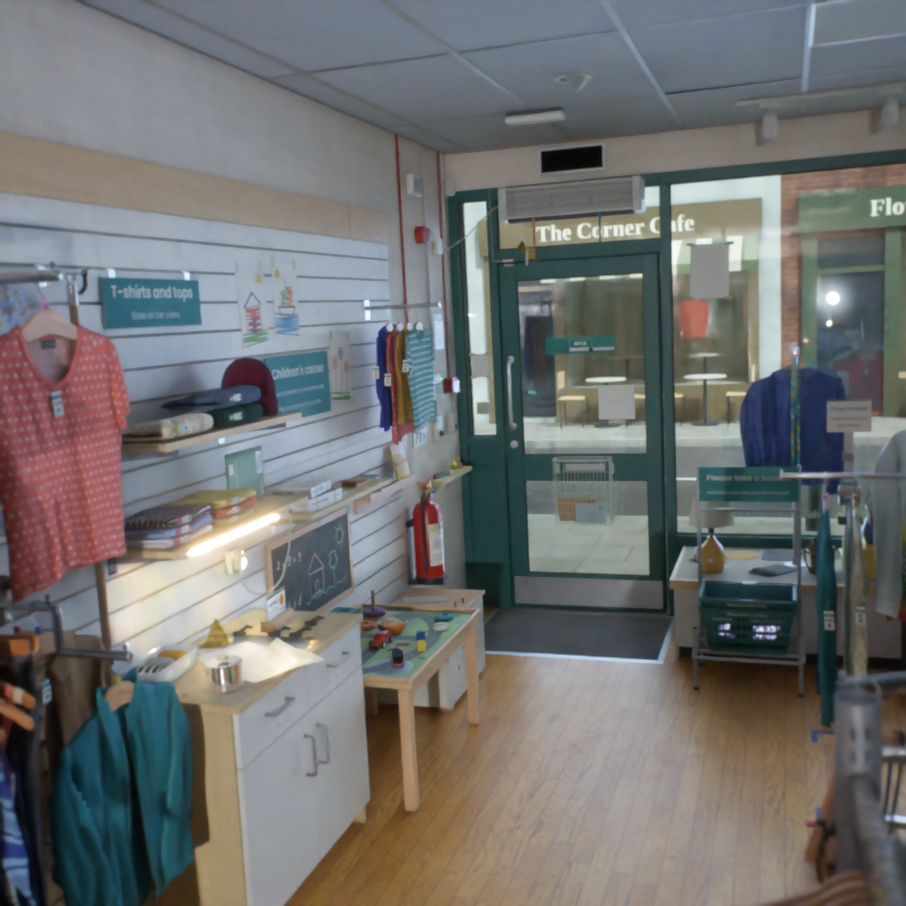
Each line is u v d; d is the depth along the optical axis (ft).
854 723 4.332
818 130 17.712
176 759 8.847
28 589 7.173
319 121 14.506
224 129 12.061
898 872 3.593
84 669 8.901
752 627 15.690
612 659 17.473
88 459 7.792
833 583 9.956
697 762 13.466
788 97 15.777
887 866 3.641
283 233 13.319
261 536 12.718
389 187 17.040
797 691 15.710
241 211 12.223
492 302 19.961
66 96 9.440
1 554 8.543
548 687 16.364
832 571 9.941
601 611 20.223
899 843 3.815
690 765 13.389
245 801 9.474
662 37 11.939
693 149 18.377
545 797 12.709
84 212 9.568
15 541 7.070
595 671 16.973
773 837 11.531
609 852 11.373
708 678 16.417
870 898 3.552
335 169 15.007
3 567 8.564
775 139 17.940
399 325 15.799
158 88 10.810
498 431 20.308
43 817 8.353
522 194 18.850
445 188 19.637
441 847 11.654
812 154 17.795
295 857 10.426
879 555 11.472
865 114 17.457
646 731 14.508
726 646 15.930
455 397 20.366
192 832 9.680
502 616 20.222
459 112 15.701
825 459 17.641
